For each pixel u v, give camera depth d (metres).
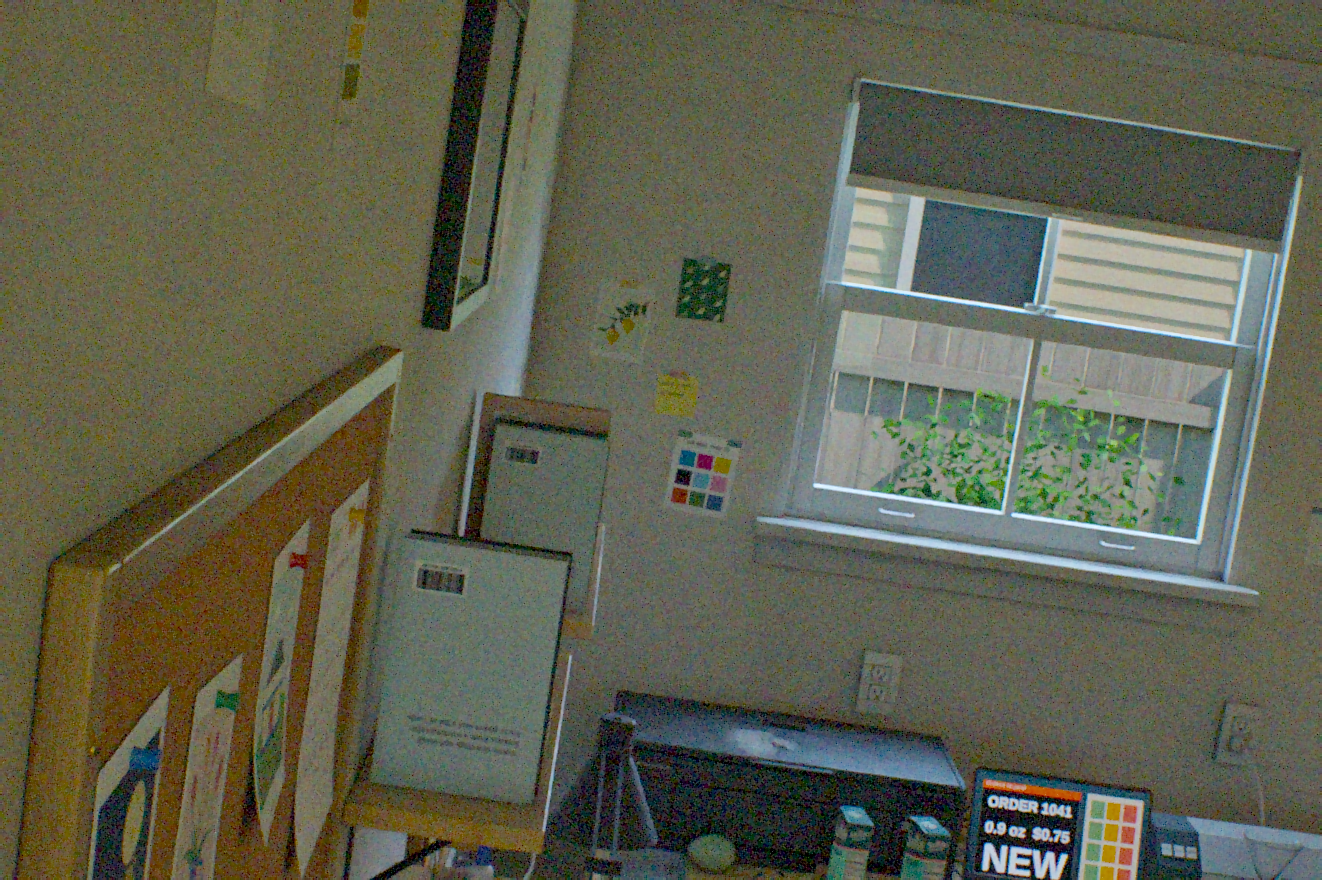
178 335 0.778
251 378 0.949
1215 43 3.858
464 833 1.660
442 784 1.718
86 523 0.678
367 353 1.364
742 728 3.695
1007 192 3.881
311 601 1.184
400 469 1.724
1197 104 3.872
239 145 0.839
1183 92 3.869
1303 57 3.863
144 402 0.737
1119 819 3.575
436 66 1.532
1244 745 3.970
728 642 3.991
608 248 3.893
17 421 0.580
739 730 3.678
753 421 3.938
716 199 3.884
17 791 0.638
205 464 0.849
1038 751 4.027
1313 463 3.962
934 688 4.008
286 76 0.921
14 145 0.539
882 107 3.855
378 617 1.723
